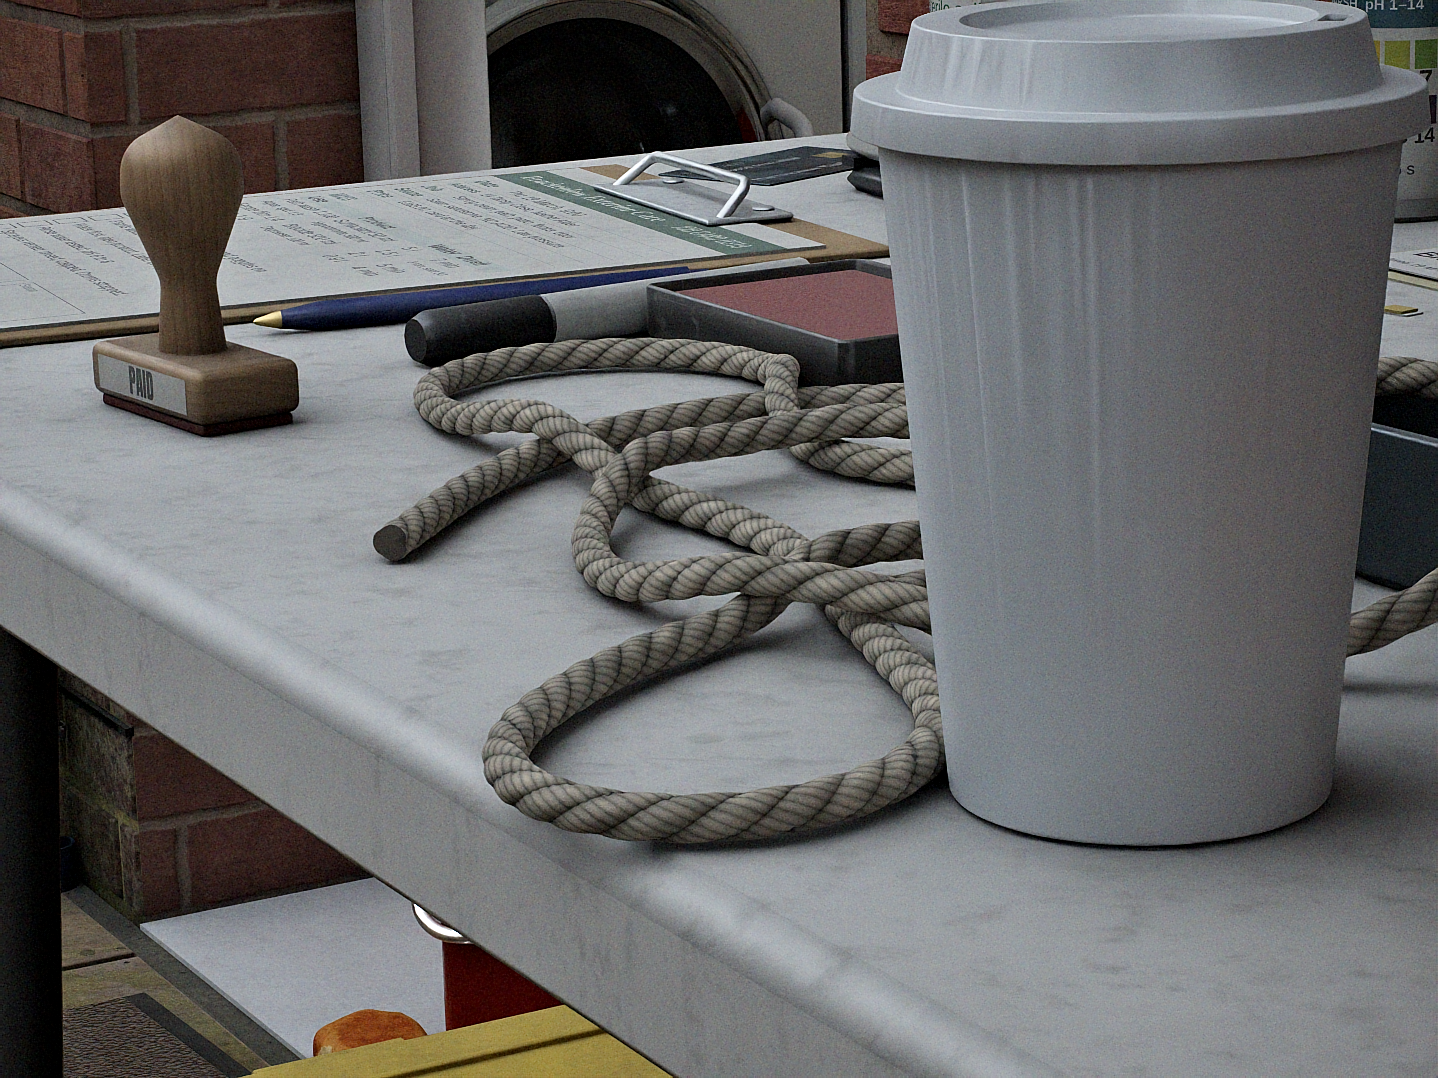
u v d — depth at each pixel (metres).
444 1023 2.569
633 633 0.737
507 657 0.722
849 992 0.550
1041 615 0.590
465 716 0.683
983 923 0.567
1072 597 0.586
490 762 0.631
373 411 0.958
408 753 0.681
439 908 0.672
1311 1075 0.504
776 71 3.479
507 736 0.641
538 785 0.615
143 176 0.933
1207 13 0.622
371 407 0.963
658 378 0.990
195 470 0.895
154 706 0.794
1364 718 0.667
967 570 0.598
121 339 0.974
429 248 1.187
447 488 0.830
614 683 0.688
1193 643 0.586
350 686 0.711
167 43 2.663
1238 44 0.564
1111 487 0.578
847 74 3.524
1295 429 0.581
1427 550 0.738
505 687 0.702
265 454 0.910
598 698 0.684
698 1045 0.587
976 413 0.586
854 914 0.572
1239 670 0.590
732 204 1.222
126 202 0.940
